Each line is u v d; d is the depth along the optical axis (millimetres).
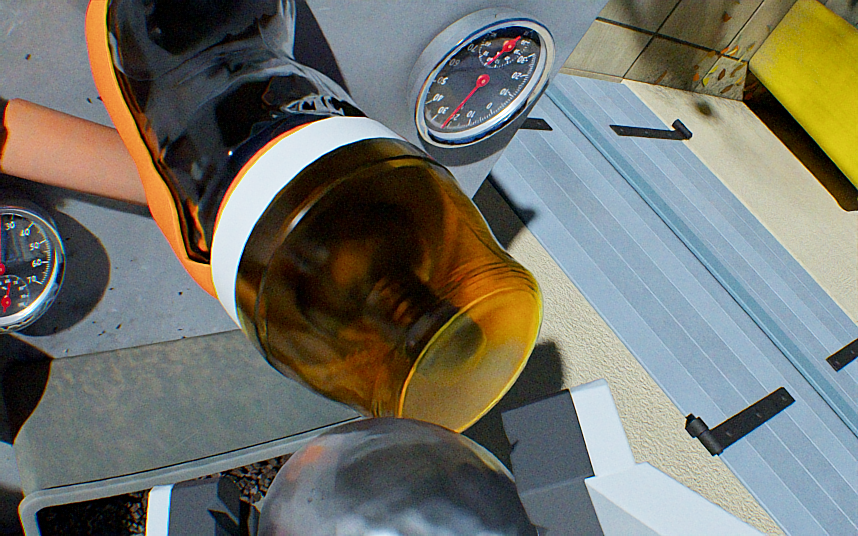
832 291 1894
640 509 85
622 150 1775
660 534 82
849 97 2386
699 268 1546
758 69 2579
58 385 279
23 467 228
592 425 97
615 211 1518
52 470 238
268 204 143
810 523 1101
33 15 177
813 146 2988
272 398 359
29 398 258
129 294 309
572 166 1557
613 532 94
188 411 321
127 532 390
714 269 1552
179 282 331
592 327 1169
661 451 1037
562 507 93
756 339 1459
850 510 1190
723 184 2008
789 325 1595
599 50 2000
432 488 93
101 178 217
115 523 361
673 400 1155
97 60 181
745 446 1165
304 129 155
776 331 1506
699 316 1395
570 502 93
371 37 306
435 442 101
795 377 1436
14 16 170
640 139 1897
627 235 1469
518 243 1225
